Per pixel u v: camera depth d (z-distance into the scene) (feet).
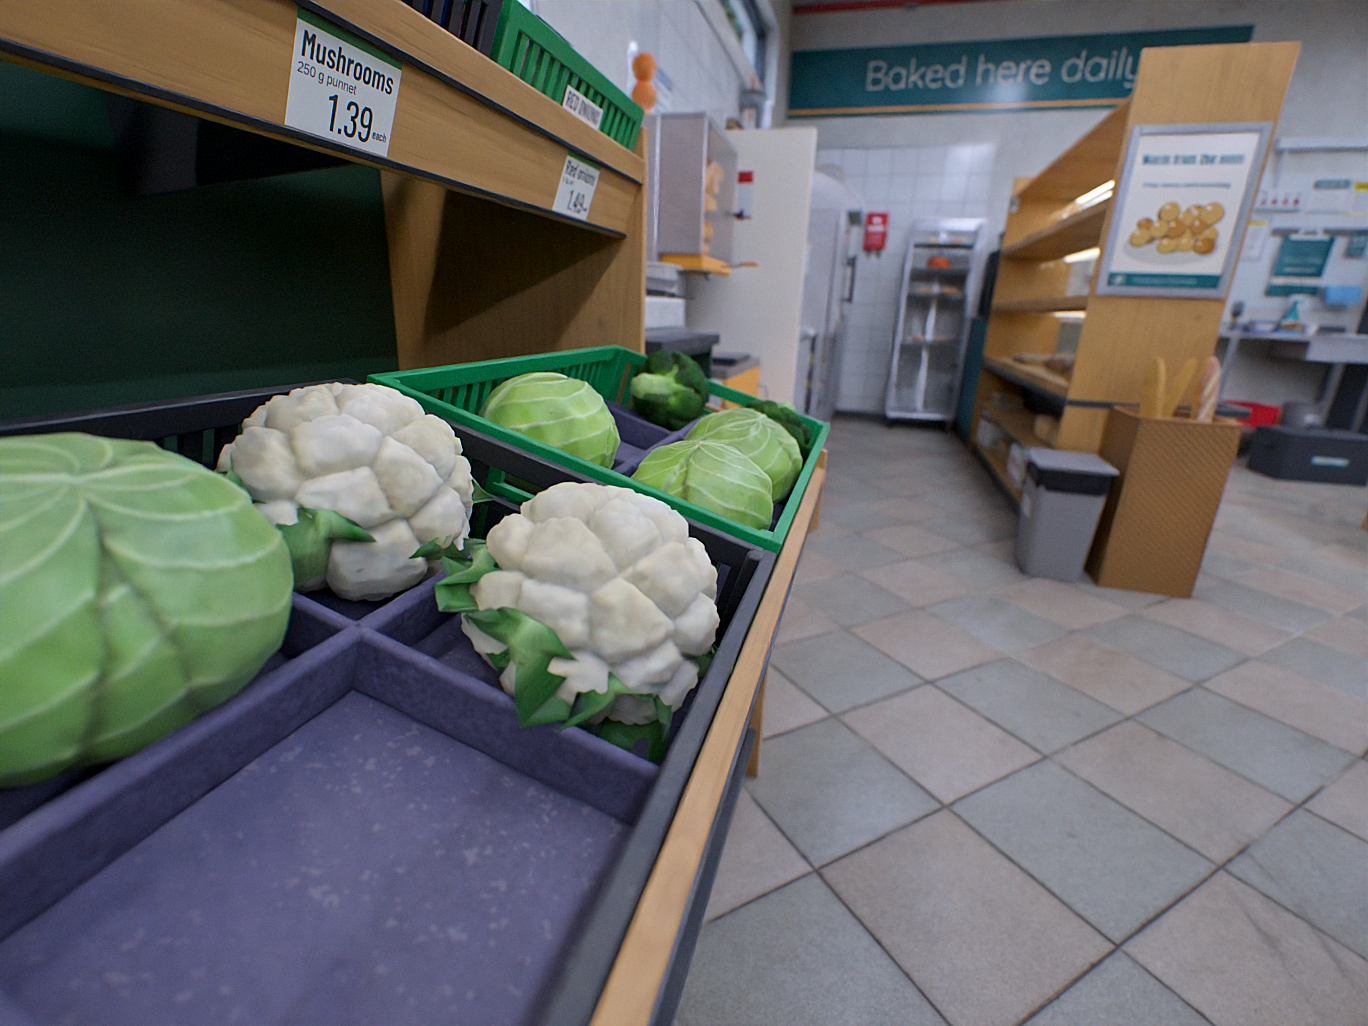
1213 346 7.642
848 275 18.175
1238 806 4.315
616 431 2.241
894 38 16.305
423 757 1.128
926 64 16.244
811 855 3.791
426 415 1.585
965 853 3.849
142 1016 0.709
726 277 7.617
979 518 10.253
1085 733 5.014
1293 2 14.177
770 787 4.317
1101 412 8.156
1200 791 4.440
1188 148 7.167
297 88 1.511
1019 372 11.008
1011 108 16.036
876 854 3.817
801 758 4.608
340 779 1.041
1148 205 7.409
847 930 3.341
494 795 1.103
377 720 1.169
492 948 0.882
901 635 6.427
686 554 1.268
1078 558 7.771
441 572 1.423
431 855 0.974
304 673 1.054
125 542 0.800
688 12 9.003
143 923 0.785
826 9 15.635
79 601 0.747
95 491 0.814
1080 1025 2.935
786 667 5.768
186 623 0.819
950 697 5.415
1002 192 16.633
